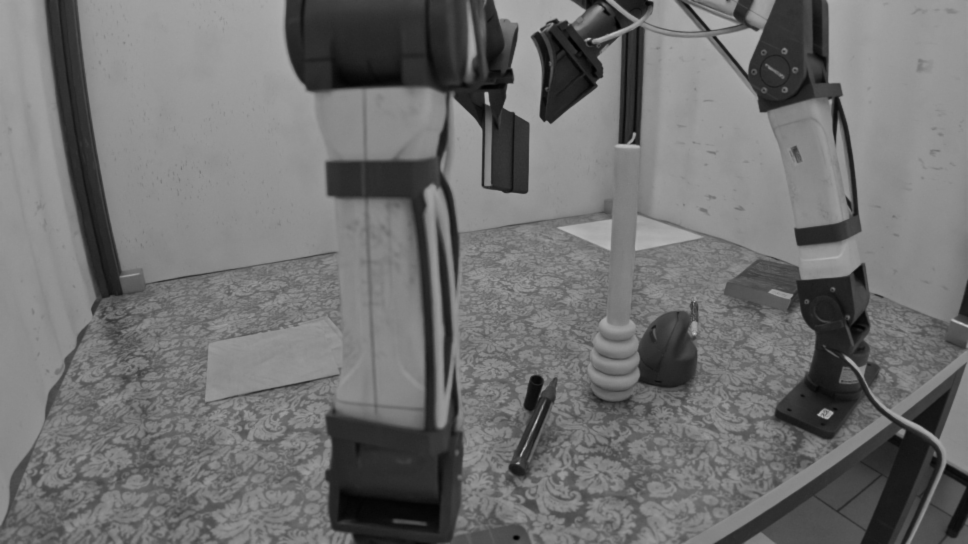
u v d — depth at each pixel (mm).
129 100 874
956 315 740
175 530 416
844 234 531
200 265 1023
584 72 682
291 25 268
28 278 594
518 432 556
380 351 307
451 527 327
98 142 866
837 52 853
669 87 1243
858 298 539
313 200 1092
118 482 466
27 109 646
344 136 281
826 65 546
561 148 1319
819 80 540
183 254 1004
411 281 299
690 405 591
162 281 1028
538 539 419
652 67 1284
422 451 301
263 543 411
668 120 1269
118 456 503
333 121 280
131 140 896
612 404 599
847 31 826
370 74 284
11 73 586
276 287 954
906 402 577
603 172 1404
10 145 585
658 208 1354
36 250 646
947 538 1309
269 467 501
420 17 260
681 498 455
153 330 786
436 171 310
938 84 706
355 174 282
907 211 798
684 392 616
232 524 428
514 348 730
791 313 811
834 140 563
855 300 530
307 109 1031
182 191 968
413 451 303
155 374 662
